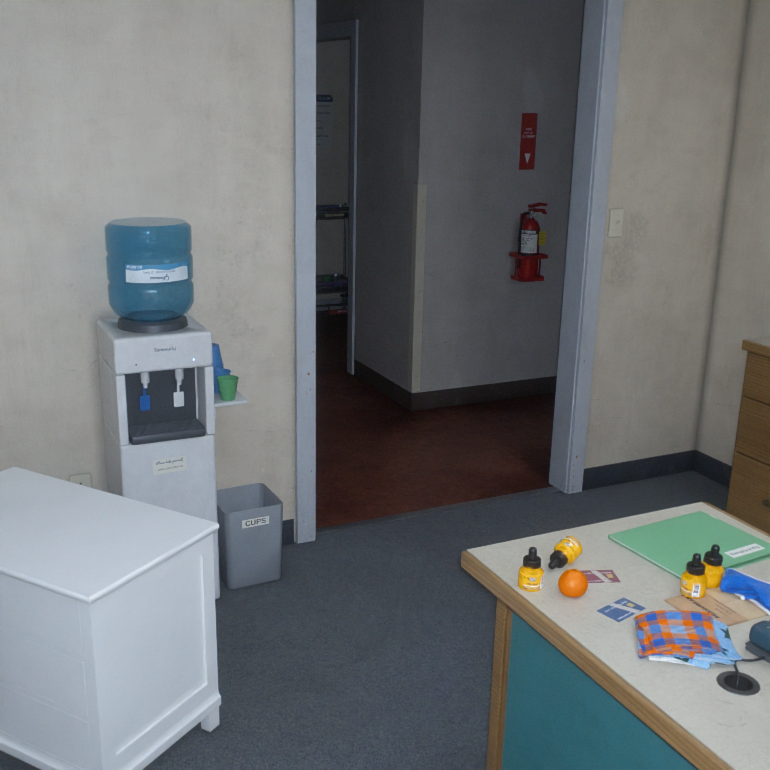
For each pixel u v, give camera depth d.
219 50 3.154
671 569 2.008
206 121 3.198
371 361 5.840
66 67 2.970
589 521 4.031
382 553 3.709
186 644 2.490
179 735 2.496
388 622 3.220
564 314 4.179
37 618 2.241
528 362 5.676
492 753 2.262
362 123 5.597
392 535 3.864
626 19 3.788
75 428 3.289
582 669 1.723
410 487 4.346
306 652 3.036
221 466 3.562
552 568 2.000
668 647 1.686
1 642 2.334
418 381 5.381
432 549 3.751
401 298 5.378
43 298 3.128
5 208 3.005
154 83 3.094
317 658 3.004
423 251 5.172
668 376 4.398
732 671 1.661
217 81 3.178
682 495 4.319
